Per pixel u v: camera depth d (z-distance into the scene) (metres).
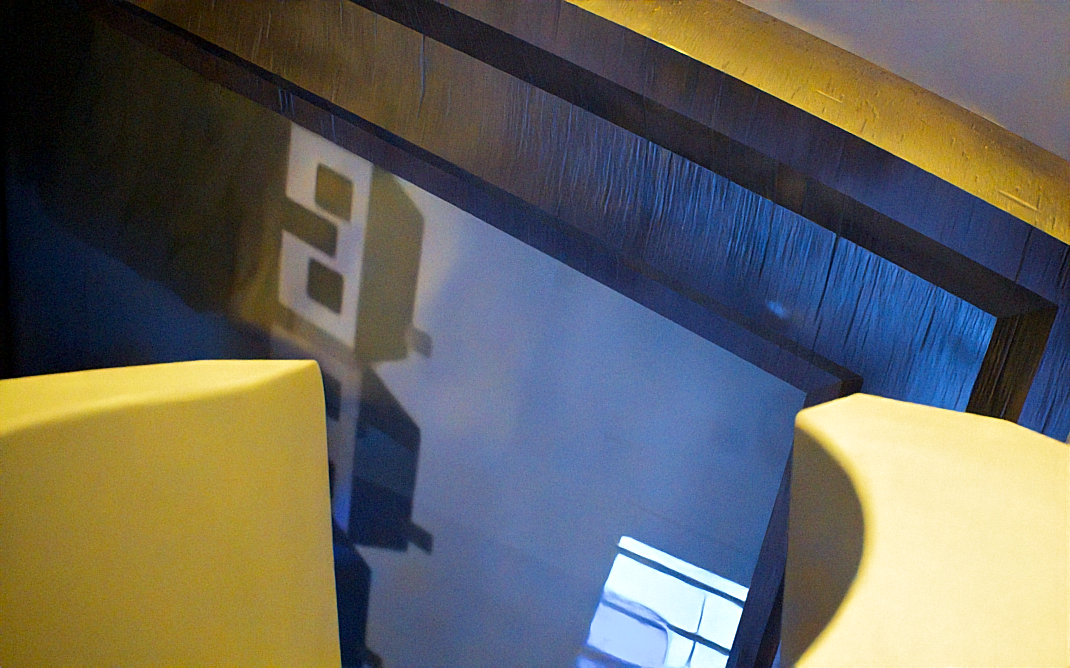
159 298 0.218
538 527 0.197
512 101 0.159
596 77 0.146
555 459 0.191
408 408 0.200
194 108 0.198
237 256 0.205
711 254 0.156
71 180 0.218
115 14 0.190
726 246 0.155
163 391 0.060
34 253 0.231
